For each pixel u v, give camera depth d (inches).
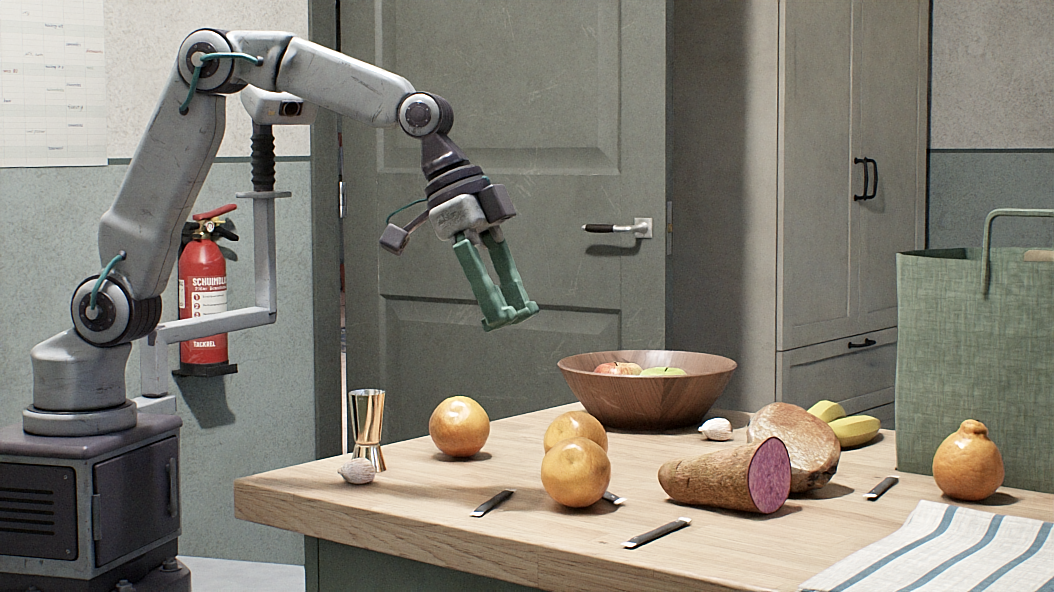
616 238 137.82
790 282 182.05
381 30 151.25
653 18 134.09
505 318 59.44
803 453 61.64
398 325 152.62
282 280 149.64
